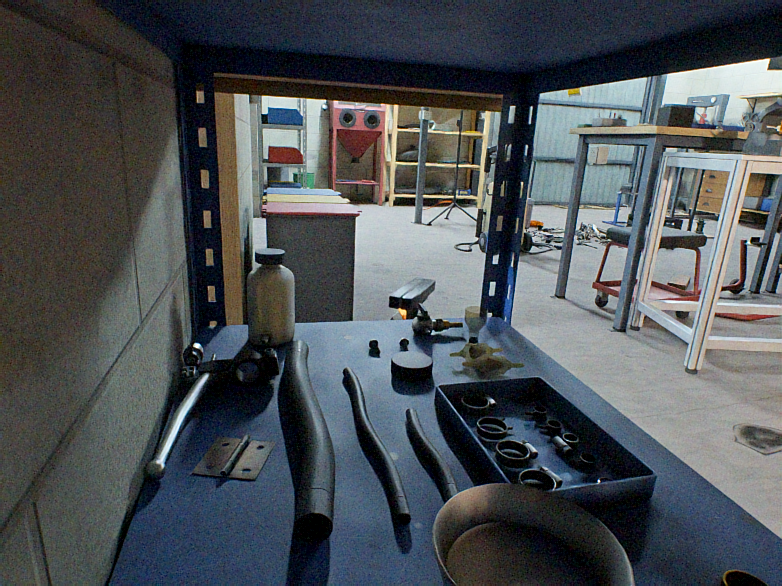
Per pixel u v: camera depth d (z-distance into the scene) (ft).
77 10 0.907
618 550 0.939
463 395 1.675
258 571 0.991
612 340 6.907
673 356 6.464
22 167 0.693
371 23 1.405
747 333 7.466
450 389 1.655
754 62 20.799
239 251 5.508
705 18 1.180
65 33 0.851
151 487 1.208
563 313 7.945
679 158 6.354
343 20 1.387
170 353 1.665
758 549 1.113
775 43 1.135
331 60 2.022
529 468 1.337
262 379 1.770
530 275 10.225
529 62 1.906
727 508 1.238
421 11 1.250
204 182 5.183
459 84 2.164
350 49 1.827
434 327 2.256
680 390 5.534
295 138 19.906
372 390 1.732
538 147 22.508
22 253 0.688
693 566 1.057
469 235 14.426
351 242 6.195
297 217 5.954
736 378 5.911
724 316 8.113
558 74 1.984
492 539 1.054
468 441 1.387
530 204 15.815
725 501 1.263
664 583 1.012
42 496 0.732
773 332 7.569
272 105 19.362
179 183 1.895
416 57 1.925
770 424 4.917
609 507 1.221
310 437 1.305
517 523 1.093
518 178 2.340
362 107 18.648
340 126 18.641
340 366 1.902
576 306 8.338
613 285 8.508
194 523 1.104
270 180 18.438
